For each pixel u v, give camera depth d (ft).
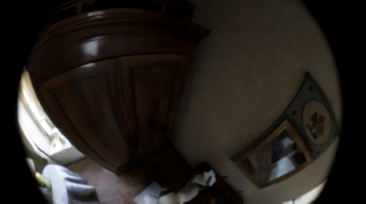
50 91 0.507
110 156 2.644
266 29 1.125
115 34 0.893
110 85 1.393
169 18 1.053
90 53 0.822
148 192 2.894
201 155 4.365
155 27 1.165
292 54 0.887
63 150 2.215
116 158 2.975
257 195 2.143
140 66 1.585
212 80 2.843
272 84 1.546
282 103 1.437
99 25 0.616
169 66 2.045
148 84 2.010
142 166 5.096
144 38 1.247
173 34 1.458
